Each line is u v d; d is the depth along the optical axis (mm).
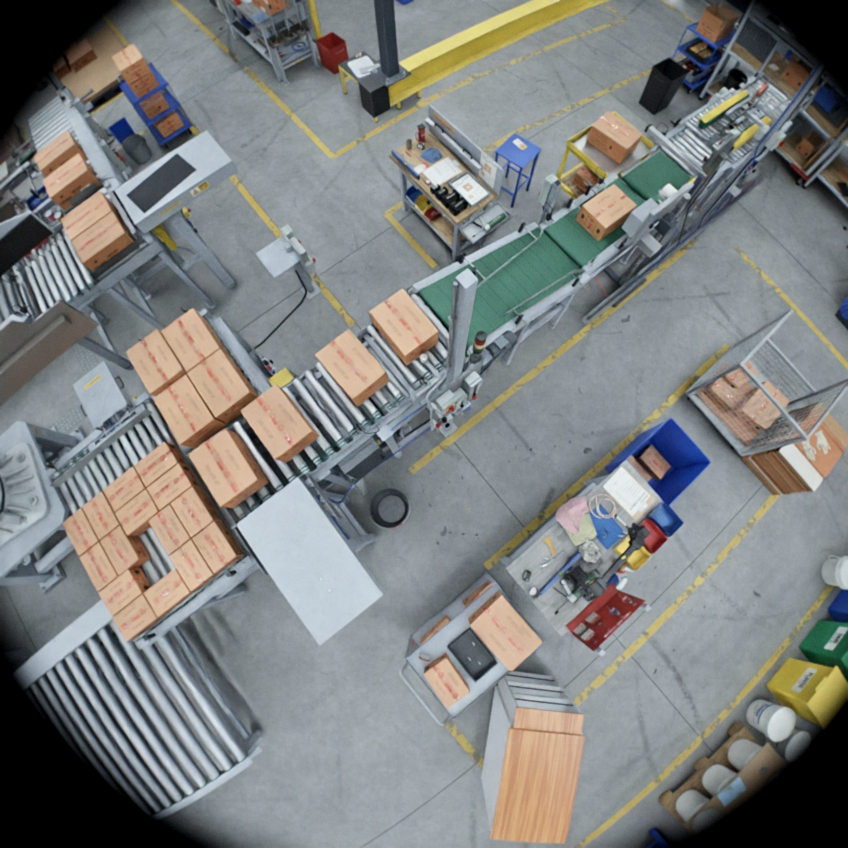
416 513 3956
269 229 4741
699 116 4298
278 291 4537
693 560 3853
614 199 3702
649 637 3677
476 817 3273
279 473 4040
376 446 3075
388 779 3359
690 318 4496
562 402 4243
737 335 4453
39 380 4262
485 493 4008
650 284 4597
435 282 3319
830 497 3999
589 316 4348
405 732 3468
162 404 2925
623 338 4427
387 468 4061
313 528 2586
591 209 3664
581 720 2733
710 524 3939
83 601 3690
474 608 3039
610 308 4514
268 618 3703
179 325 3083
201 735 2916
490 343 3106
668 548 3883
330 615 2458
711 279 4627
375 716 3501
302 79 5379
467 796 3324
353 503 3975
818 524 3929
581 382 4298
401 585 3792
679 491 3519
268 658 3613
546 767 2635
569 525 3059
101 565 2686
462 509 3969
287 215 4790
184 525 2769
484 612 2852
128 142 4875
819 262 4727
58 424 4135
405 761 3402
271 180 4923
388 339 3032
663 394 4272
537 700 3002
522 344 4400
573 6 2252
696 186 3646
